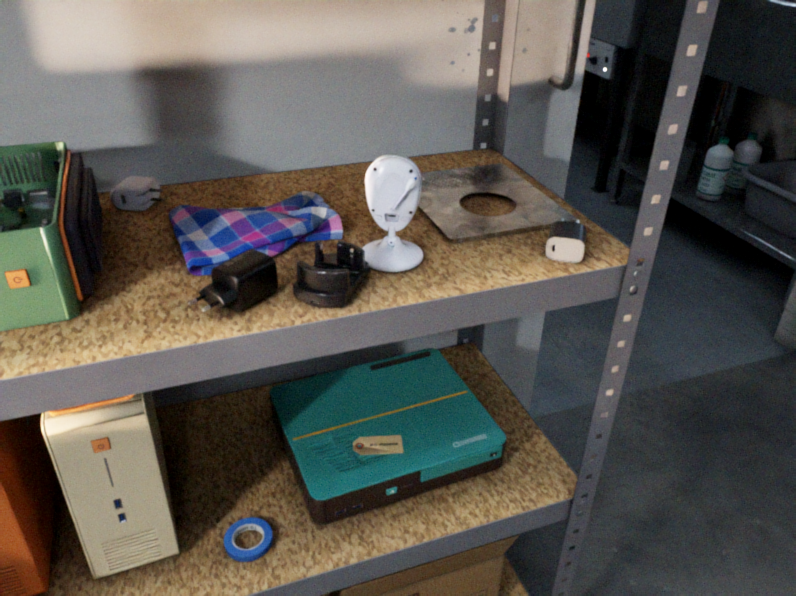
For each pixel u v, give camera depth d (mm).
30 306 625
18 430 812
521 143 1161
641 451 1678
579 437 1715
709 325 2155
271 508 934
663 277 2408
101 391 607
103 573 825
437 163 1011
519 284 716
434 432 987
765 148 2835
